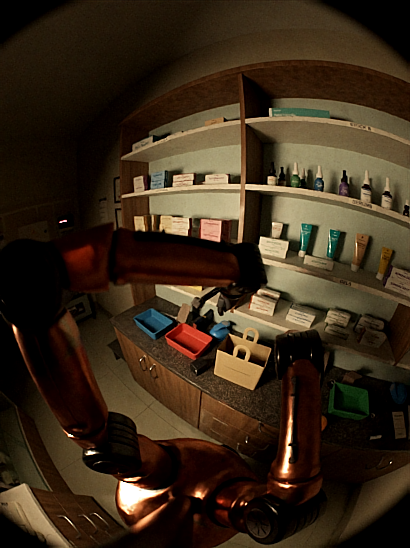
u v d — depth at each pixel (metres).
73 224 1.918
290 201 0.598
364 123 0.254
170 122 0.764
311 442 0.132
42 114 0.712
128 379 1.487
